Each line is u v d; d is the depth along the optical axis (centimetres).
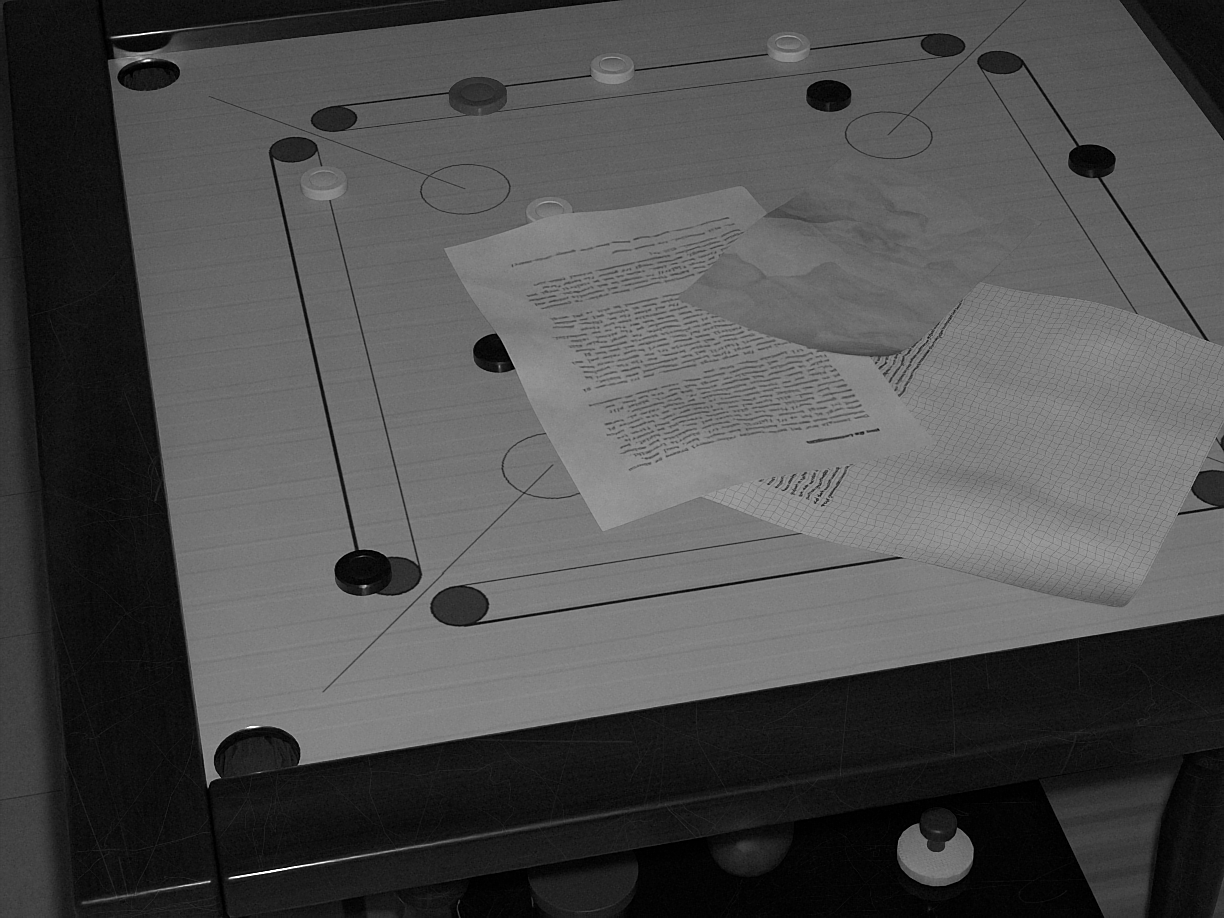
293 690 135.8
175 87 182.1
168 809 126.6
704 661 137.4
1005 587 141.8
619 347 158.5
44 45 182.7
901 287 163.2
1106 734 130.9
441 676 136.5
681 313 161.2
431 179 173.0
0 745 224.7
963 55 185.2
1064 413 153.3
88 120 175.1
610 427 152.4
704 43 186.6
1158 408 153.7
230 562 143.5
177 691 132.9
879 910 178.6
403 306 162.0
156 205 170.7
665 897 179.6
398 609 140.6
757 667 137.0
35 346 155.6
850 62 184.5
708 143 176.4
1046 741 130.3
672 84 182.3
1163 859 167.4
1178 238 167.5
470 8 189.0
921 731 130.6
